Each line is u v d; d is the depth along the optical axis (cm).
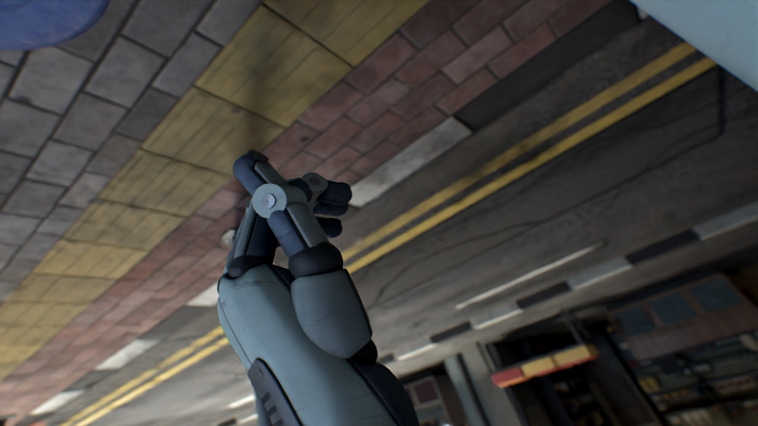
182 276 191.1
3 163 108.4
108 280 176.0
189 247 169.6
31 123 99.8
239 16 89.6
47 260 152.0
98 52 88.6
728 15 25.6
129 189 129.5
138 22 85.3
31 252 144.8
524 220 240.5
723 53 26.6
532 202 220.2
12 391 270.9
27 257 146.8
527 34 115.8
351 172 152.9
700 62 148.5
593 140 177.9
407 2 96.9
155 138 113.9
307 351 12.5
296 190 14.7
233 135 120.2
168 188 133.9
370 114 127.6
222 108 110.4
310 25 95.6
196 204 145.4
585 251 339.5
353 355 13.0
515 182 194.0
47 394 297.7
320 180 17.7
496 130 152.3
